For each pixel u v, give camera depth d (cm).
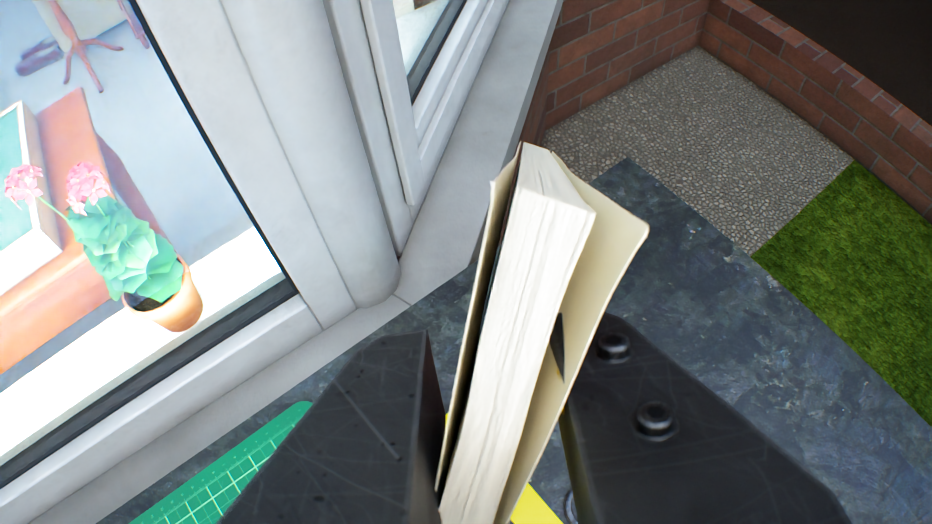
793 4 179.9
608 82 174.7
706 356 52.2
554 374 10.9
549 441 49.1
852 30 171.5
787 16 175.6
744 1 172.3
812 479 7.0
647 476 7.7
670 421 8.3
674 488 7.4
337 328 75.3
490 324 9.2
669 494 7.3
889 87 154.9
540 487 47.0
